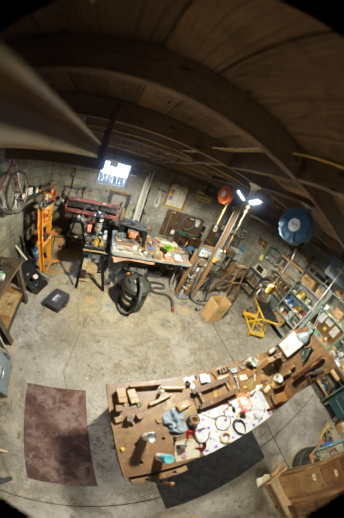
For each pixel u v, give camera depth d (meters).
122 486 0.567
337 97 0.102
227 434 0.827
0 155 1.090
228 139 0.801
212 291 4.394
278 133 0.403
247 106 0.334
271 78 0.184
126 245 2.941
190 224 5.005
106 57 0.176
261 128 0.387
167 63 0.223
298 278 3.339
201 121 0.684
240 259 5.867
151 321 2.821
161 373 2.026
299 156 0.471
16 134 0.104
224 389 1.232
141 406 0.934
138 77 0.241
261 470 0.783
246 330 3.417
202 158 1.307
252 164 0.823
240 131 0.401
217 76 0.263
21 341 1.537
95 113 0.630
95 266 2.864
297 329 1.495
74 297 2.603
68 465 0.593
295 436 1.211
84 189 3.587
